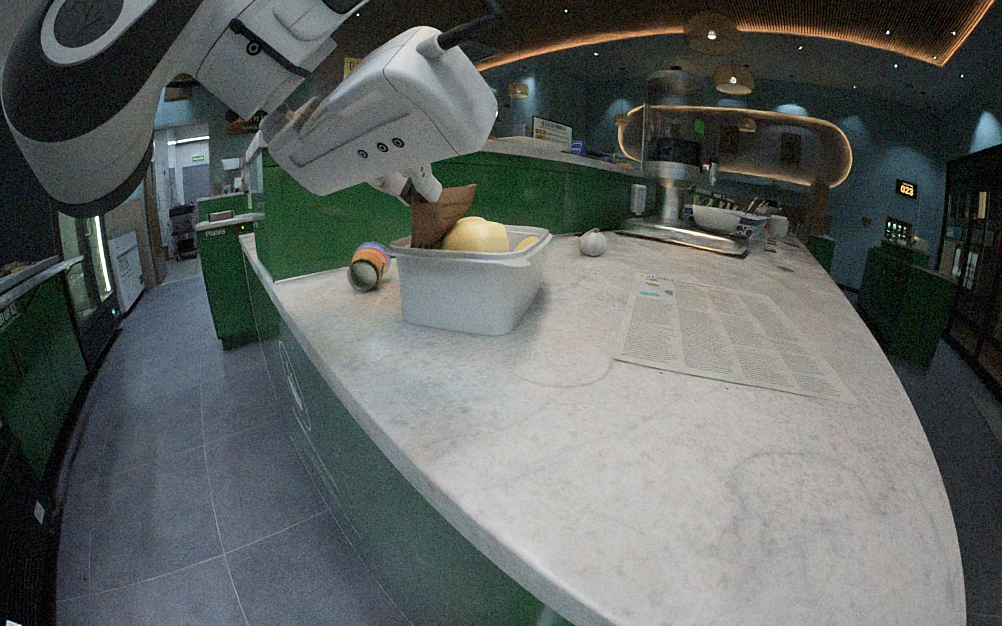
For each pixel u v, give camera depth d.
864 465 0.108
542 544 0.105
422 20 3.871
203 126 5.200
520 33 4.394
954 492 0.444
